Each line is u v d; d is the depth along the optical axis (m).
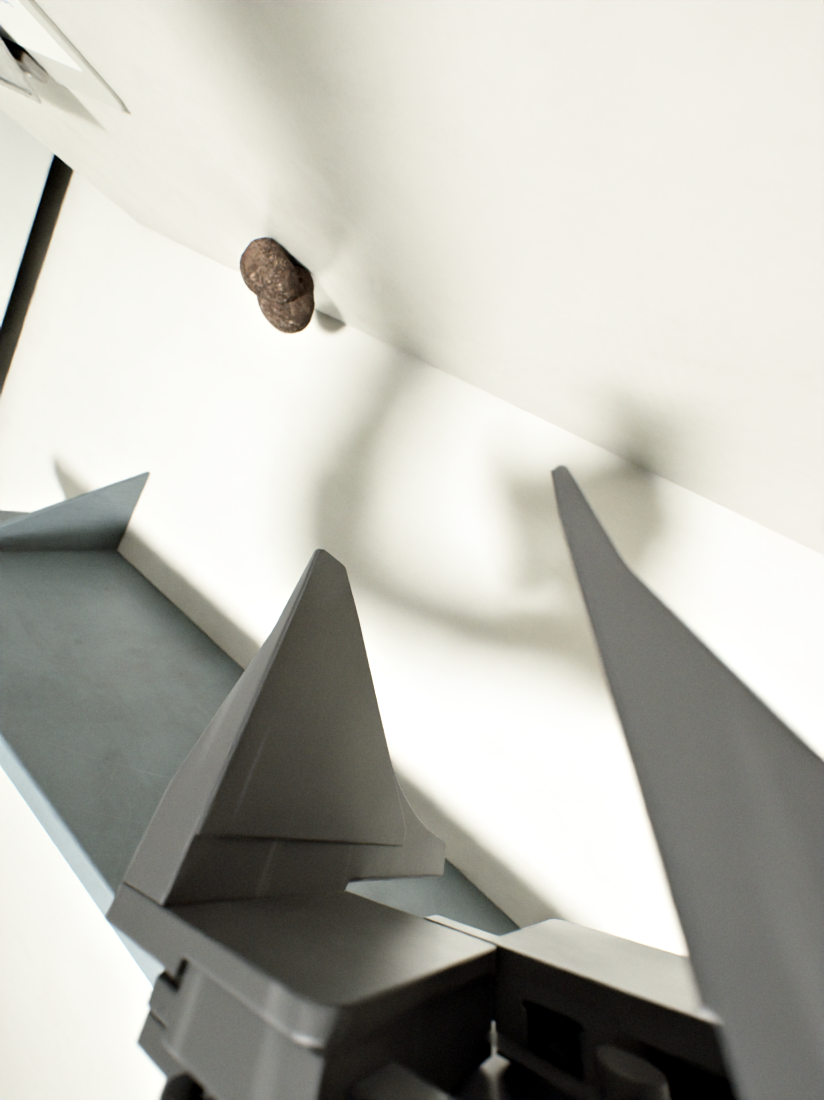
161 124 0.207
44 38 0.185
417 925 0.072
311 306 0.301
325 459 0.386
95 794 0.245
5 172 0.463
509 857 0.326
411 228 0.168
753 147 0.078
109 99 0.207
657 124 0.083
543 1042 0.064
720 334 0.128
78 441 0.524
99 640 0.354
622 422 0.232
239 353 0.423
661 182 0.094
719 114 0.076
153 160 0.259
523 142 0.104
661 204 0.099
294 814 0.079
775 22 0.062
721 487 0.239
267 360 0.409
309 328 0.390
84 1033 0.537
